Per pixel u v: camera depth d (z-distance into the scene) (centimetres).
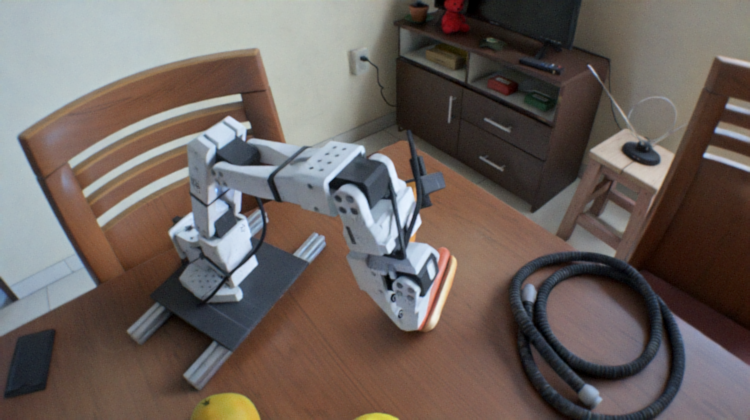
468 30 175.6
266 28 161.8
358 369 47.0
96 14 118.5
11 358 45.7
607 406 41.7
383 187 30.2
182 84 65.3
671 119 148.3
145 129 65.7
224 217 44.6
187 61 65.5
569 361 45.4
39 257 141.4
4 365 44.8
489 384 45.0
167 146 159.0
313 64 184.8
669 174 79.2
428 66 191.1
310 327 51.6
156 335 50.2
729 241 76.9
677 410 40.1
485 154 183.2
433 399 43.9
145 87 62.5
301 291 56.1
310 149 34.0
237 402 38.2
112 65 130.3
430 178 36.4
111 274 62.4
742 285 76.3
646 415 39.0
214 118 69.6
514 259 59.6
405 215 32.4
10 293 137.6
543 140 154.6
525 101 160.9
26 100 115.4
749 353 69.9
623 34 149.9
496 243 62.1
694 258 83.4
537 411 42.1
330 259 60.5
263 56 167.3
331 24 180.1
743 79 65.4
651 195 124.3
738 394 40.3
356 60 193.4
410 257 31.5
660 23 136.1
